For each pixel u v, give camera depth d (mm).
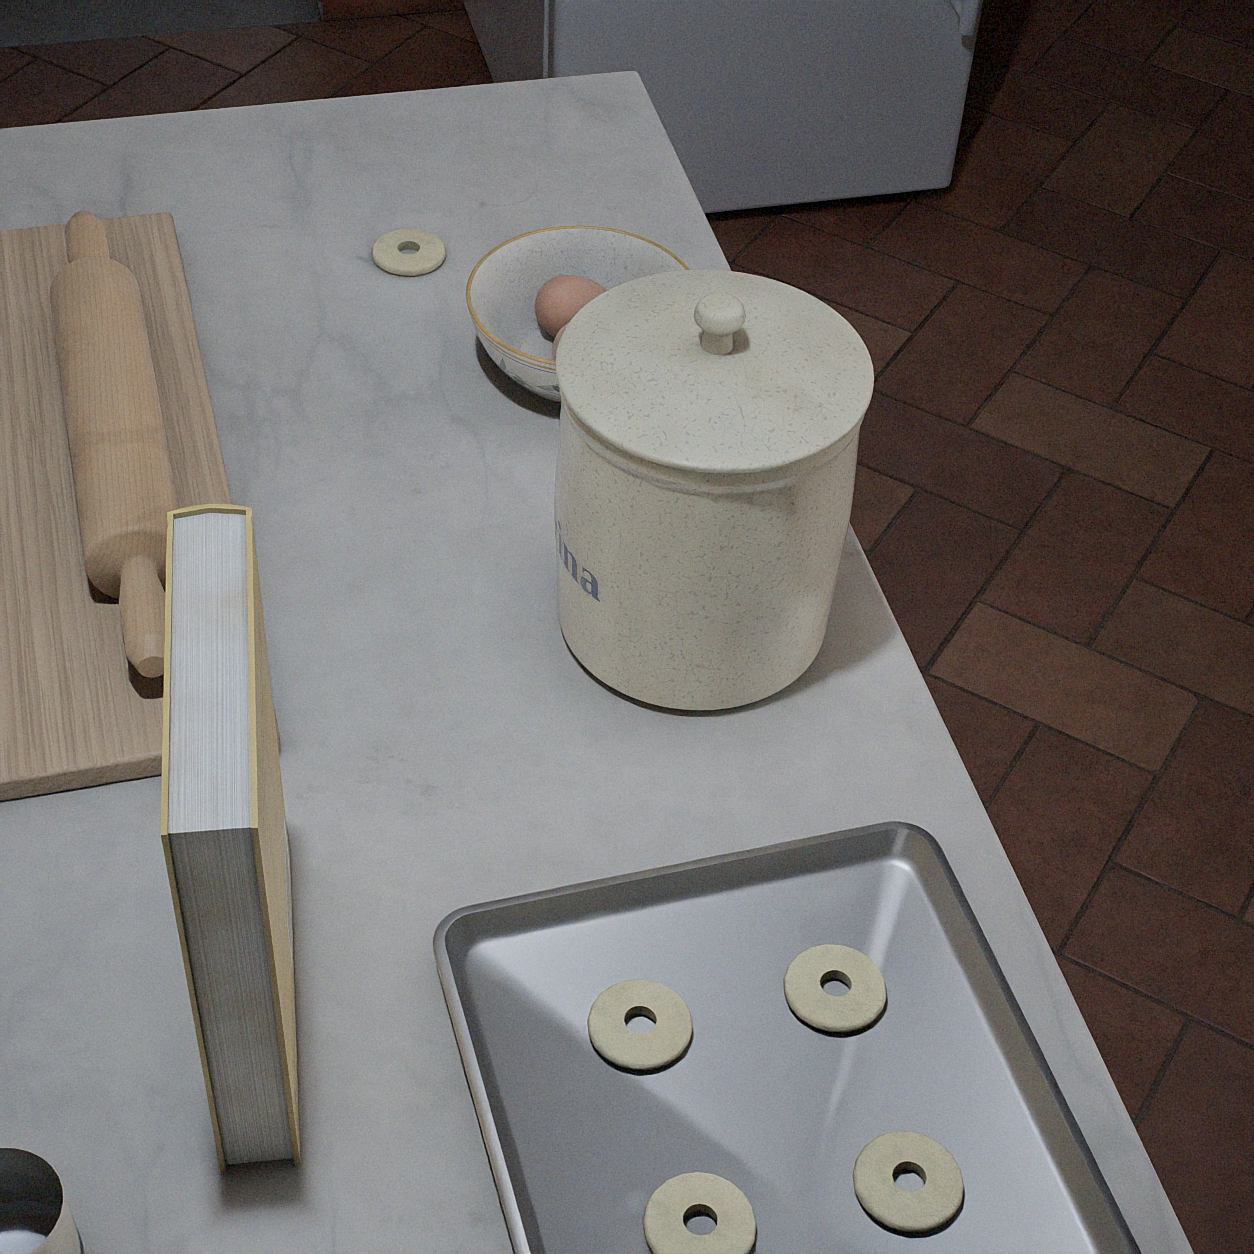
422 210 1519
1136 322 2969
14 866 1094
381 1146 990
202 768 828
